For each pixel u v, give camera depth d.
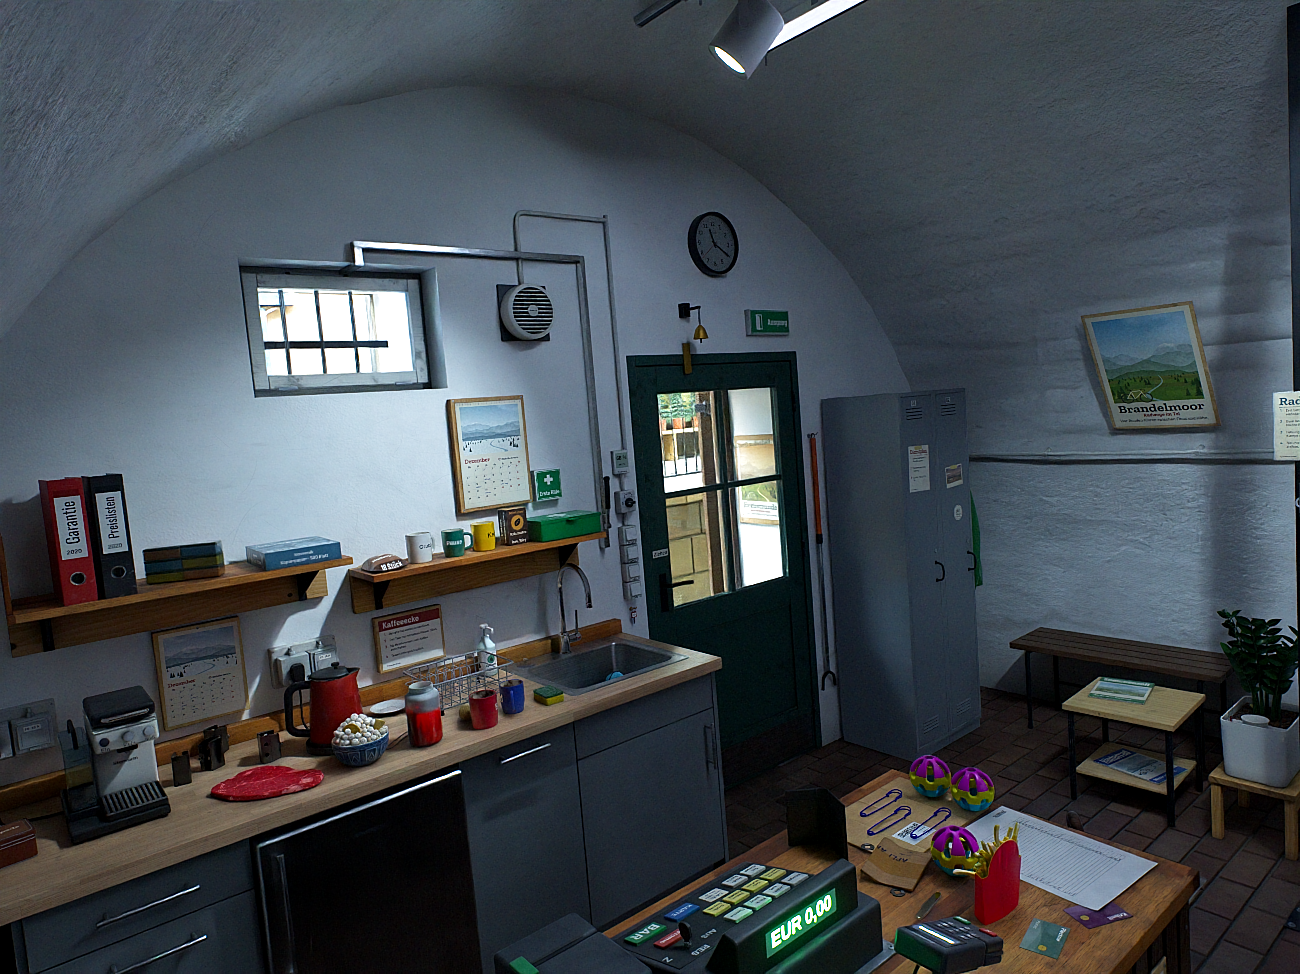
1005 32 2.740
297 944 2.066
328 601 2.723
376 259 2.809
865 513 4.110
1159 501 4.073
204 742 2.337
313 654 2.610
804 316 4.197
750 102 3.366
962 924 1.192
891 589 4.042
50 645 2.227
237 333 2.540
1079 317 3.861
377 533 2.823
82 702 2.131
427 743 2.358
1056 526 4.518
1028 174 3.379
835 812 1.560
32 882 1.784
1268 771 3.057
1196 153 3.023
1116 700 3.528
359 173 2.769
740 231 3.902
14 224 1.094
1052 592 4.614
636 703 2.788
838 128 3.448
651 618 3.584
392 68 2.508
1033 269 3.810
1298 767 3.142
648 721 2.822
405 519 2.885
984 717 4.535
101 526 2.082
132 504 2.372
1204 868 3.009
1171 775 3.278
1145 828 3.304
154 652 2.391
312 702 2.381
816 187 3.894
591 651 3.207
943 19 2.718
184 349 2.450
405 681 2.844
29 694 2.228
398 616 2.840
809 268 4.217
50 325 2.247
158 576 2.256
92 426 2.310
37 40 0.585
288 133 2.626
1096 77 2.855
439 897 2.304
